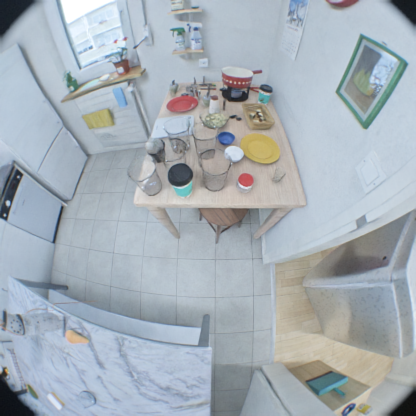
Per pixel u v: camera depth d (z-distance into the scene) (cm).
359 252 75.0
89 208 144.4
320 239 54.6
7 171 57.8
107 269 121.7
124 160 168.1
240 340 101.8
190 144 77.3
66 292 108.1
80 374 33.3
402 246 41.3
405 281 29.7
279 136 81.3
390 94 16.6
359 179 35.6
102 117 116.3
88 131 141.2
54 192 126.2
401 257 37.5
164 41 73.5
